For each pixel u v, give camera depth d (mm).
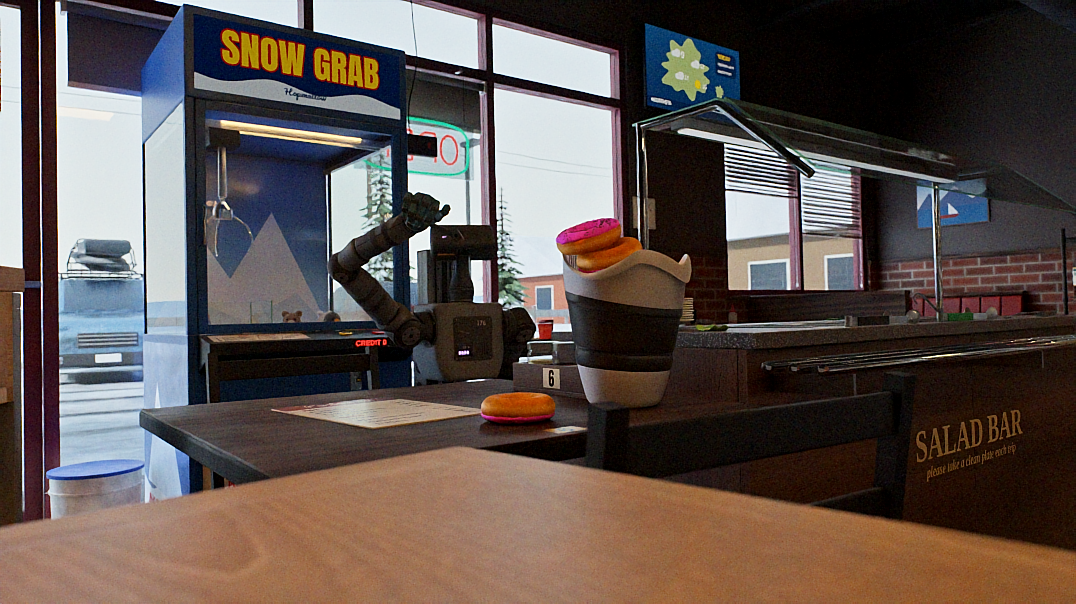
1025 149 5579
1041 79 5492
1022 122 5594
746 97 5483
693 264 5056
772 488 1341
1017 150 5622
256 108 2494
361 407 1235
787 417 670
